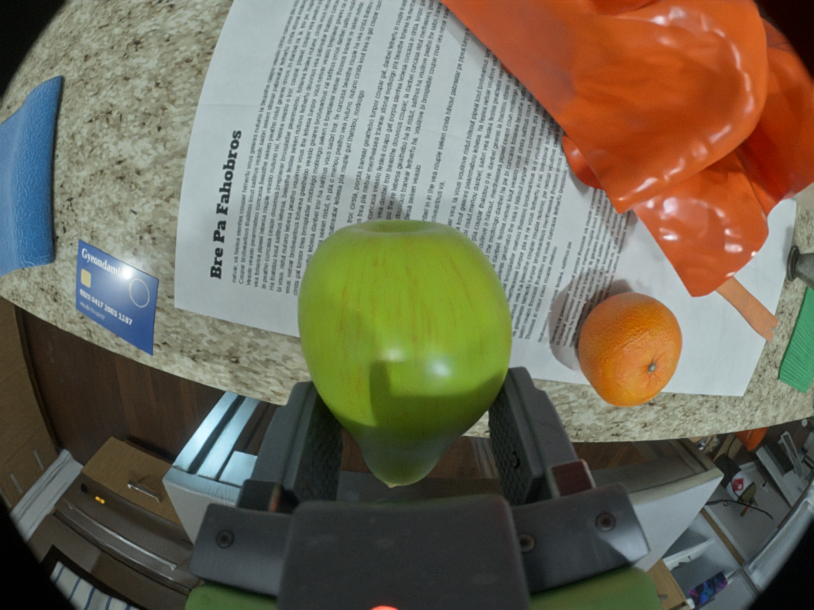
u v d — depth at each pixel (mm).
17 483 718
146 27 114
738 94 59
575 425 204
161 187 148
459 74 142
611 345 144
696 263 125
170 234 156
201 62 129
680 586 1140
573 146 150
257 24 126
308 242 162
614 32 71
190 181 149
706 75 66
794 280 187
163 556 745
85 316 165
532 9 89
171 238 157
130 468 1045
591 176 152
